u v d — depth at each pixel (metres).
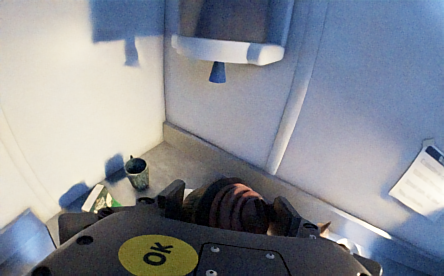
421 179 0.276
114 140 0.609
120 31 0.438
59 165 0.438
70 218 0.063
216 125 0.648
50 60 0.302
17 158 0.296
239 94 0.534
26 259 0.279
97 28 0.372
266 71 0.451
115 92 0.532
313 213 0.540
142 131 0.715
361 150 0.384
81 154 0.504
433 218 0.255
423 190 0.276
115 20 0.404
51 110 0.362
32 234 0.350
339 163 0.440
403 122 0.281
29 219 0.339
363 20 0.245
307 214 0.557
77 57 0.367
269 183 0.595
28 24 0.197
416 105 0.241
